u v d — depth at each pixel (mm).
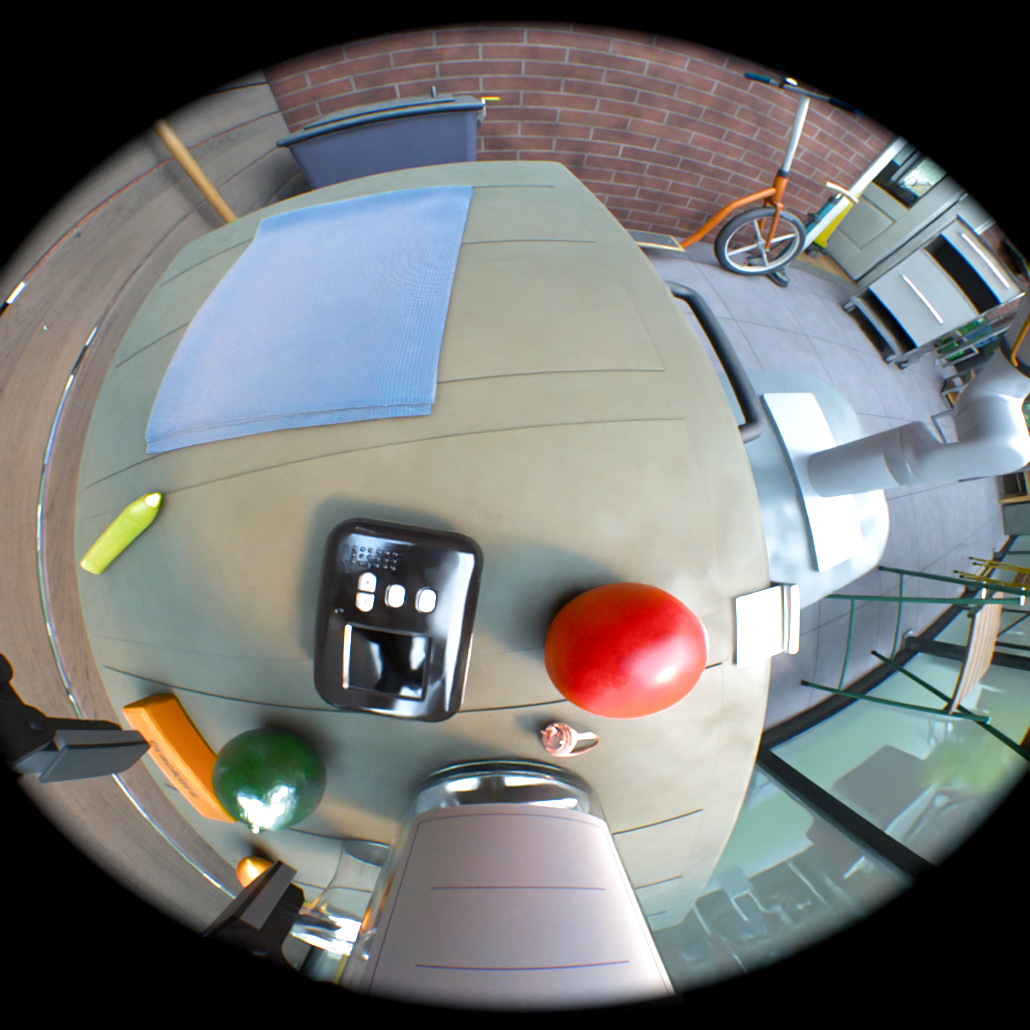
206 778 85
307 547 124
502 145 409
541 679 123
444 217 147
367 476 129
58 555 115
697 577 129
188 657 115
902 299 516
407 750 115
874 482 273
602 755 118
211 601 119
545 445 133
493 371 136
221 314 132
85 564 97
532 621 124
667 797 114
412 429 133
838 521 379
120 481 123
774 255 812
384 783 111
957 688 203
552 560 127
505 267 145
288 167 278
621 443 134
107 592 113
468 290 142
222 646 116
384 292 136
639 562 129
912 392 817
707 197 570
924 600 360
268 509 125
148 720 80
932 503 746
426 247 141
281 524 125
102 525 118
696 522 131
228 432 126
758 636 125
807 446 390
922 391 831
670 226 770
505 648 123
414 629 98
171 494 123
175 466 127
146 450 124
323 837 100
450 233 145
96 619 109
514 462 131
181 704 108
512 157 464
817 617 671
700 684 123
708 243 834
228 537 123
